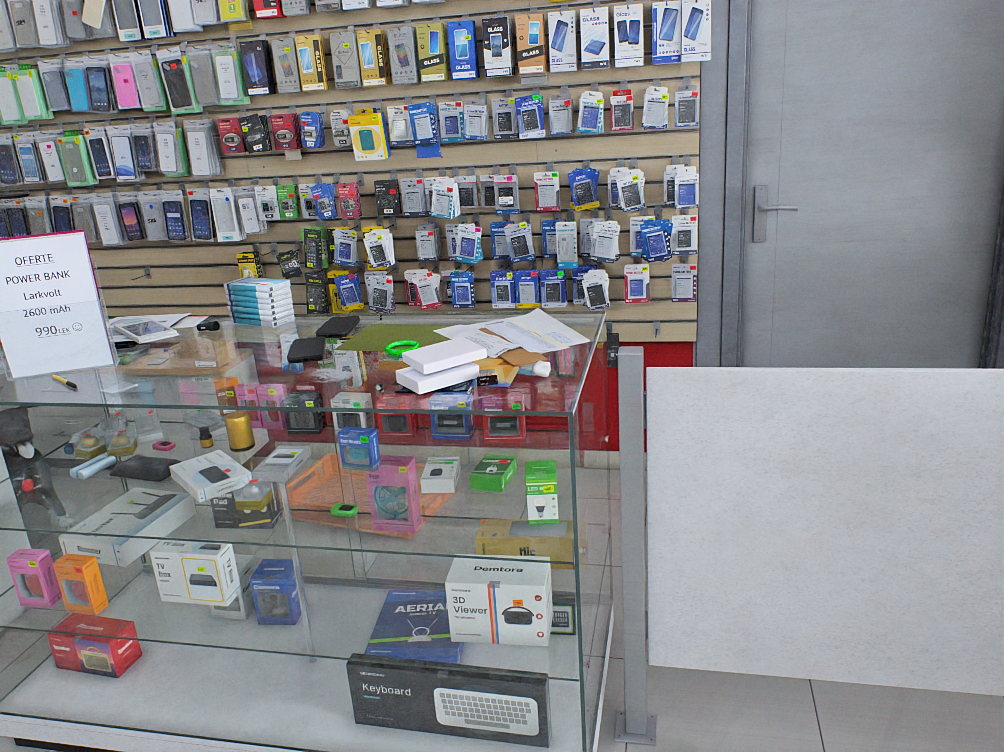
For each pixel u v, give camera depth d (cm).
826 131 282.2
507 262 310.4
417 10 286.4
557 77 283.9
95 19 302.6
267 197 312.4
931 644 173.5
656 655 189.6
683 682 213.3
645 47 274.5
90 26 310.3
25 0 307.6
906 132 276.9
